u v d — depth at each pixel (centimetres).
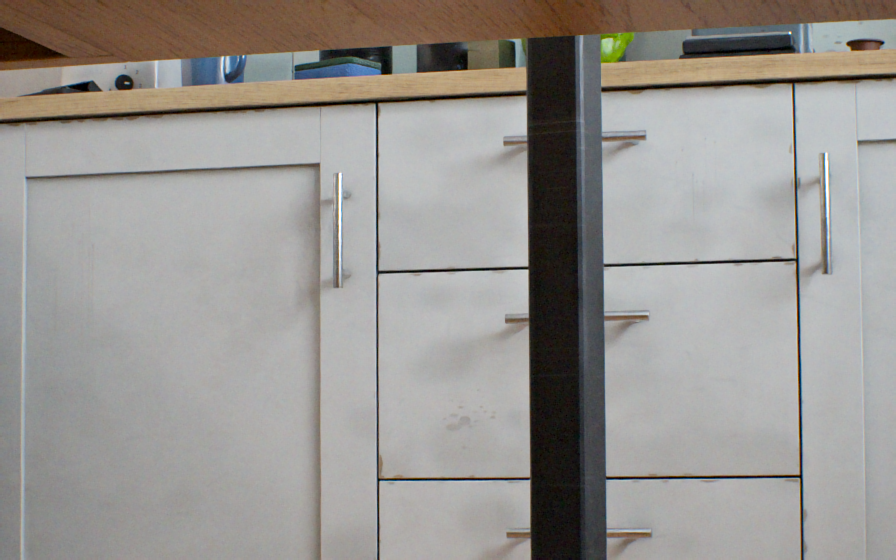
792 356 240.2
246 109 260.9
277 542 254.5
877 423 237.9
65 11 95.0
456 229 251.4
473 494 248.1
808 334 239.9
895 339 238.2
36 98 265.3
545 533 127.5
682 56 257.1
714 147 244.5
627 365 244.9
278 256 257.6
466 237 251.0
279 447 255.4
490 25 99.0
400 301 252.4
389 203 253.8
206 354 258.8
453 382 249.9
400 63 305.3
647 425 243.7
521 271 249.0
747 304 242.0
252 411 256.7
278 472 255.2
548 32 100.6
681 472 242.2
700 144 245.0
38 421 263.7
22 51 106.3
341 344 253.8
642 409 244.0
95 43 102.2
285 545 254.2
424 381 250.8
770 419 240.2
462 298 250.5
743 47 254.9
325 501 252.6
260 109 259.0
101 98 263.0
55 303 264.5
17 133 267.0
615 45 254.0
